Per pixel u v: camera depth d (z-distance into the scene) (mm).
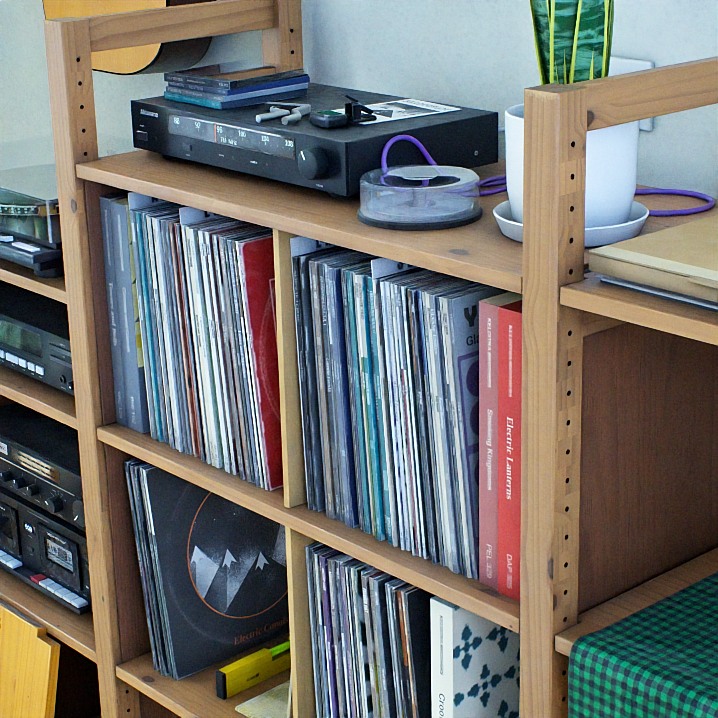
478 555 1820
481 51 2179
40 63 3008
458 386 1772
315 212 1892
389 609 1956
